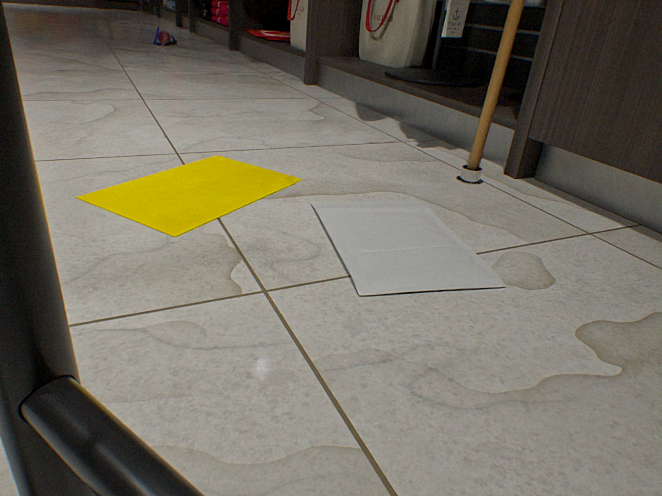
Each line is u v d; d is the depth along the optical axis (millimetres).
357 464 404
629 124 867
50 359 164
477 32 1712
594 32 902
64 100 1500
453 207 942
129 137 1198
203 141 1215
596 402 491
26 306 151
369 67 1838
